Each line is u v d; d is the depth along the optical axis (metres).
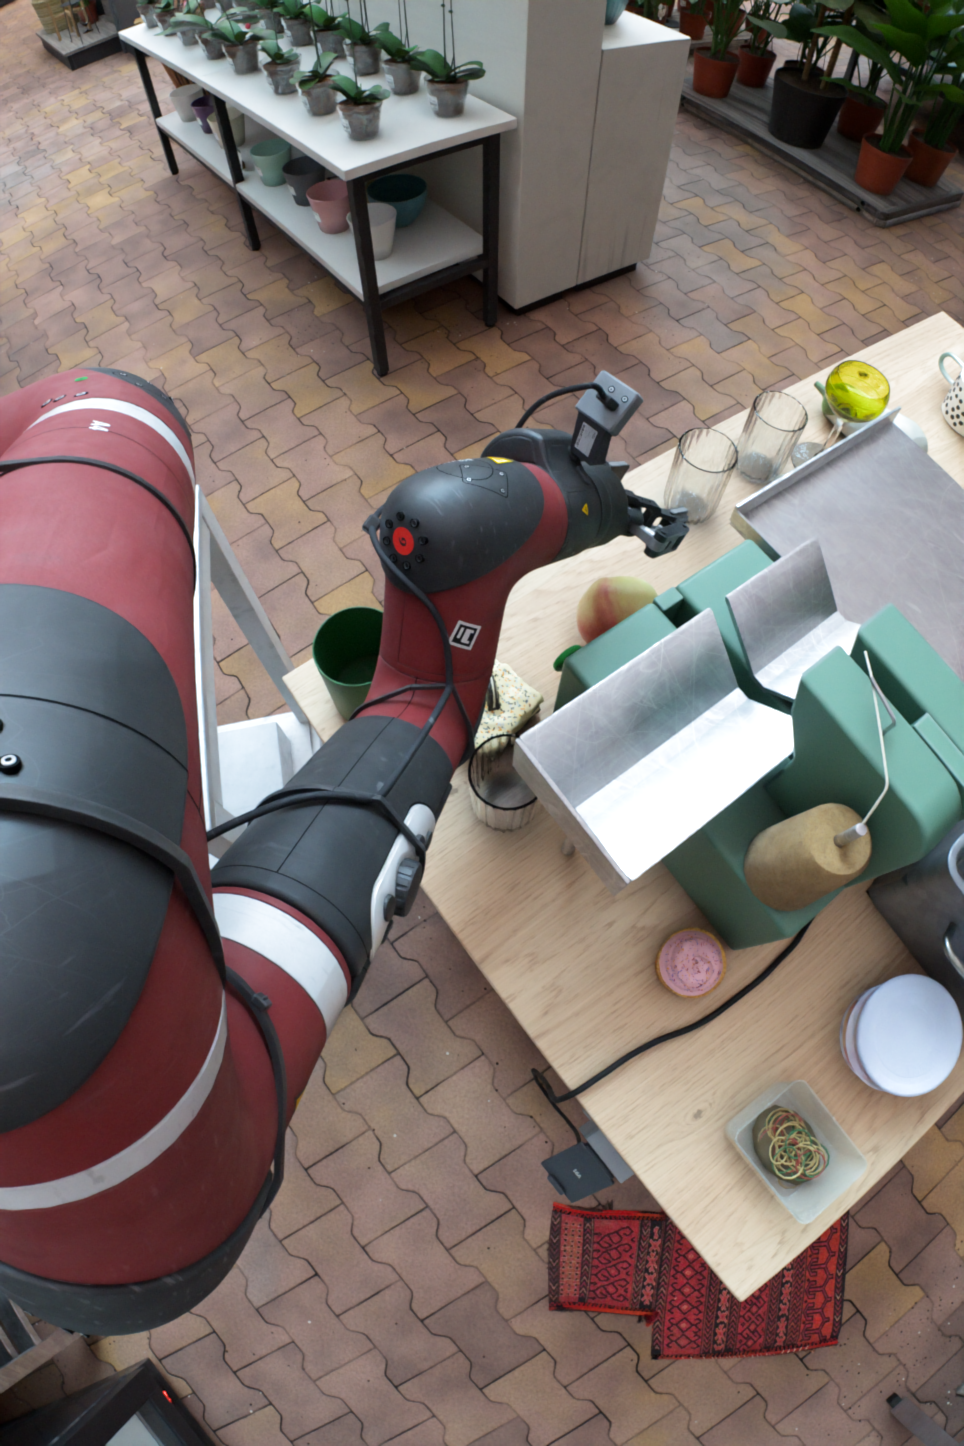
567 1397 1.146
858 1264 1.238
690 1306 1.211
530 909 0.655
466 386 2.080
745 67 2.838
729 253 2.394
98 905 0.124
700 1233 0.547
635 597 0.685
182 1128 0.148
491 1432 1.113
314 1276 1.239
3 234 2.540
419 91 1.587
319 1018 0.293
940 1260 1.228
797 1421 1.103
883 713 0.420
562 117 1.581
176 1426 0.978
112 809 0.132
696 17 3.038
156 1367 1.112
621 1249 1.262
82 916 0.120
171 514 0.262
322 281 2.285
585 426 0.519
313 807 0.364
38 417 0.333
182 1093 0.144
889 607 0.448
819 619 0.595
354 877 0.342
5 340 2.230
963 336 0.979
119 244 2.433
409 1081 1.398
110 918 0.125
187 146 2.248
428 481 0.450
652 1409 1.131
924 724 0.417
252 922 0.295
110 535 0.206
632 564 0.790
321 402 2.055
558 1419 1.126
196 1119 0.154
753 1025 0.616
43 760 0.130
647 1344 1.190
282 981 0.282
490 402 2.055
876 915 0.652
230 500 1.918
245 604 1.020
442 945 1.503
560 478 0.524
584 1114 1.376
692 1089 0.595
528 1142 1.355
